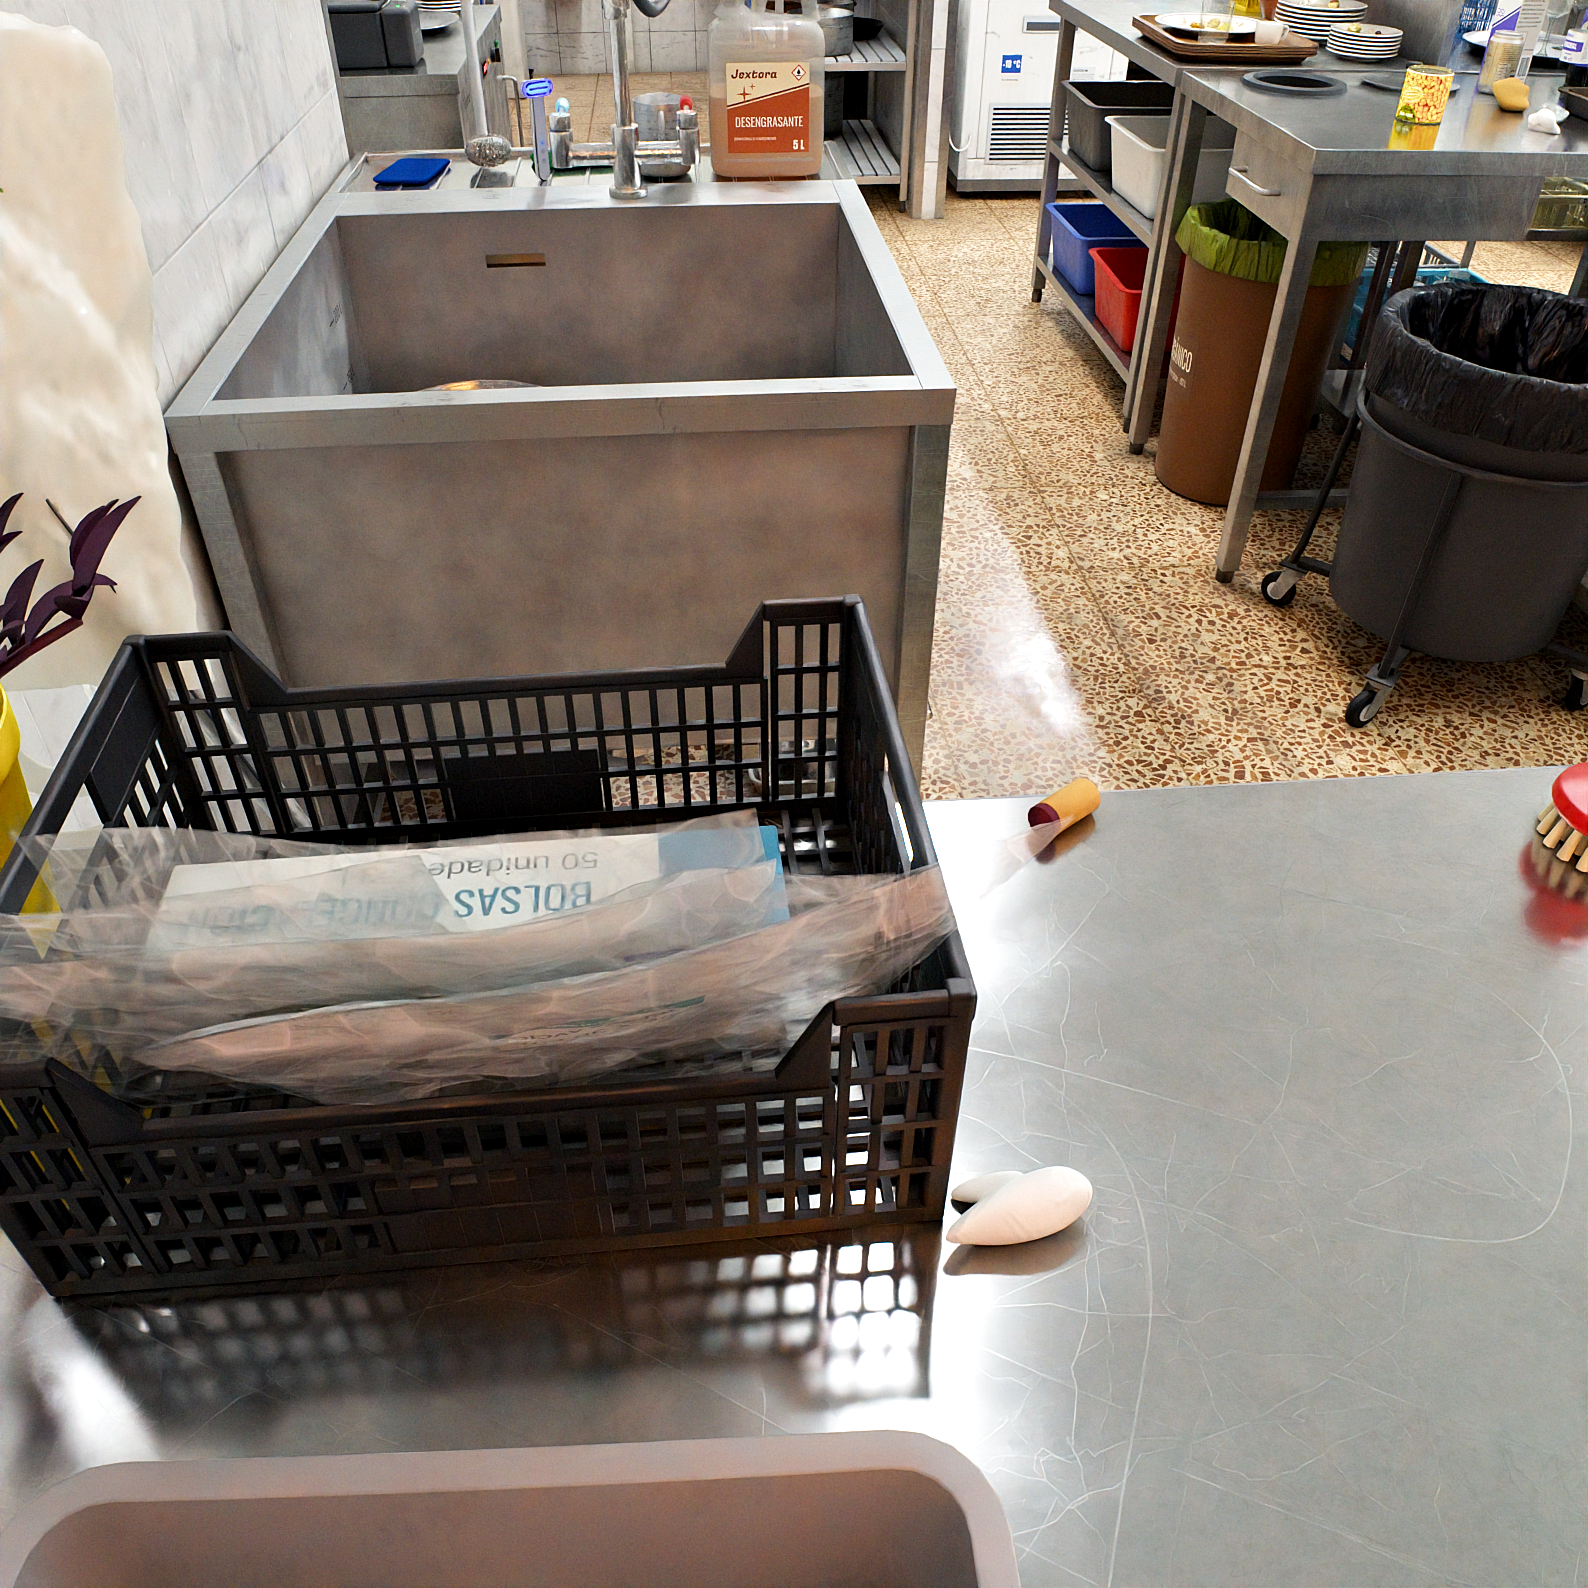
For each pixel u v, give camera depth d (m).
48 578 0.839
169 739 0.717
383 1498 0.402
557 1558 0.428
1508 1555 0.477
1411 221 2.308
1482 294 2.284
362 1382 0.528
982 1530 0.393
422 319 1.989
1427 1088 0.649
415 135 2.693
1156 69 2.852
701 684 0.739
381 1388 0.527
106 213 0.801
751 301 2.020
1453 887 0.764
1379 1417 0.519
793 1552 0.434
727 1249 0.578
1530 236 3.081
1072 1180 0.574
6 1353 0.534
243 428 1.329
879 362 1.641
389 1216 0.539
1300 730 2.331
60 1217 0.560
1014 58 4.704
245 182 1.630
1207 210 2.827
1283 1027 0.680
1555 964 0.716
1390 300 2.199
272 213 1.738
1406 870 0.776
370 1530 0.412
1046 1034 0.676
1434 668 2.493
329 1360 0.536
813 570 1.544
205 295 1.475
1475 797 0.830
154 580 0.872
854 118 6.141
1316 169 2.190
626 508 1.469
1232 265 2.656
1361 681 2.455
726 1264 0.573
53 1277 0.543
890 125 5.168
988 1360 0.539
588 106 6.355
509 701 0.733
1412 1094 0.646
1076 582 2.734
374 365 2.027
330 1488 0.401
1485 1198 0.599
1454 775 0.848
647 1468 0.408
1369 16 3.043
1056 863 0.779
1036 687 2.430
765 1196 0.594
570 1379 0.531
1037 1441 0.512
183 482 1.387
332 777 0.753
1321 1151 0.620
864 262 1.719
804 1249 0.579
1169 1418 0.519
